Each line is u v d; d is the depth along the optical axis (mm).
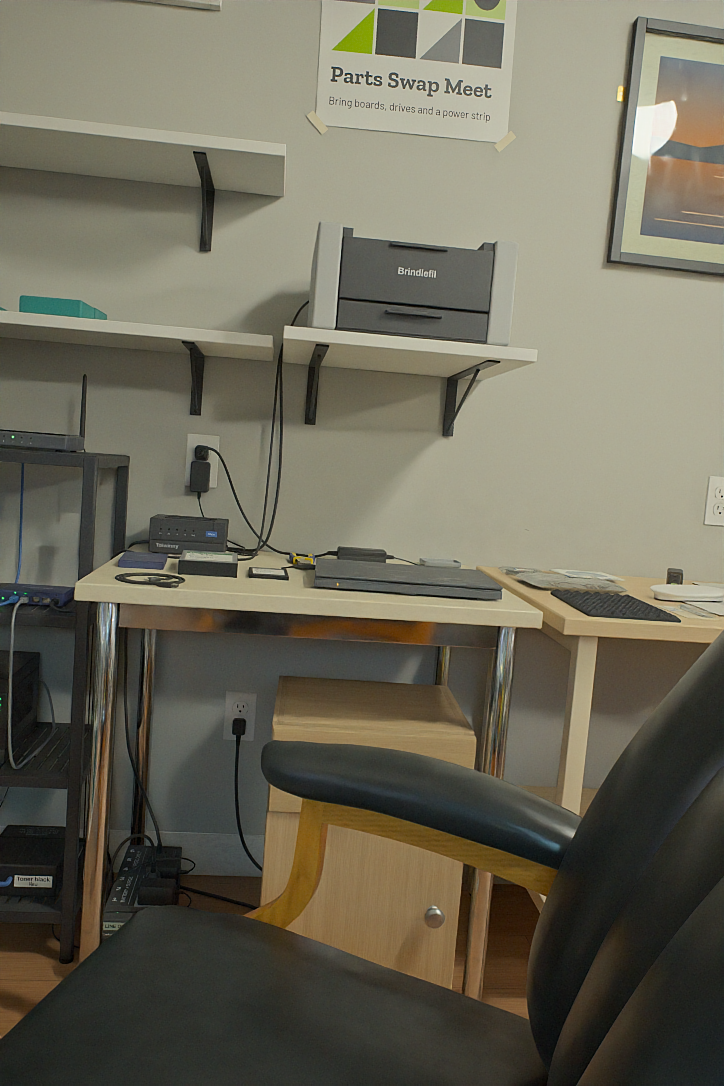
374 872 1478
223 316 1912
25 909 1639
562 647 2062
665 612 1468
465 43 1898
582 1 1917
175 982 814
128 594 1359
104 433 1912
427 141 1915
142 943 883
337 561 1659
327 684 1719
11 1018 1482
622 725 2096
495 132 1925
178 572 1515
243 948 889
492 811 853
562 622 1398
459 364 1697
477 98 1913
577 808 1461
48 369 1888
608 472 2030
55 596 1650
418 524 1999
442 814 865
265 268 1910
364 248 1531
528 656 2056
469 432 1989
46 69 1827
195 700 1991
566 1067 563
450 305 1555
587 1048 545
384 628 1439
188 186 1877
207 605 1372
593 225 1969
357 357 1717
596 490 2031
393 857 1478
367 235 1923
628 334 2002
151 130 1604
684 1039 355
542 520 2026
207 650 1982
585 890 709
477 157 1929
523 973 1737
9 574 1923
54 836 1875
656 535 2056
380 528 1992
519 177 1942
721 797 554
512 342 1978
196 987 809
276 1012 787
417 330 1554
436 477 1992
